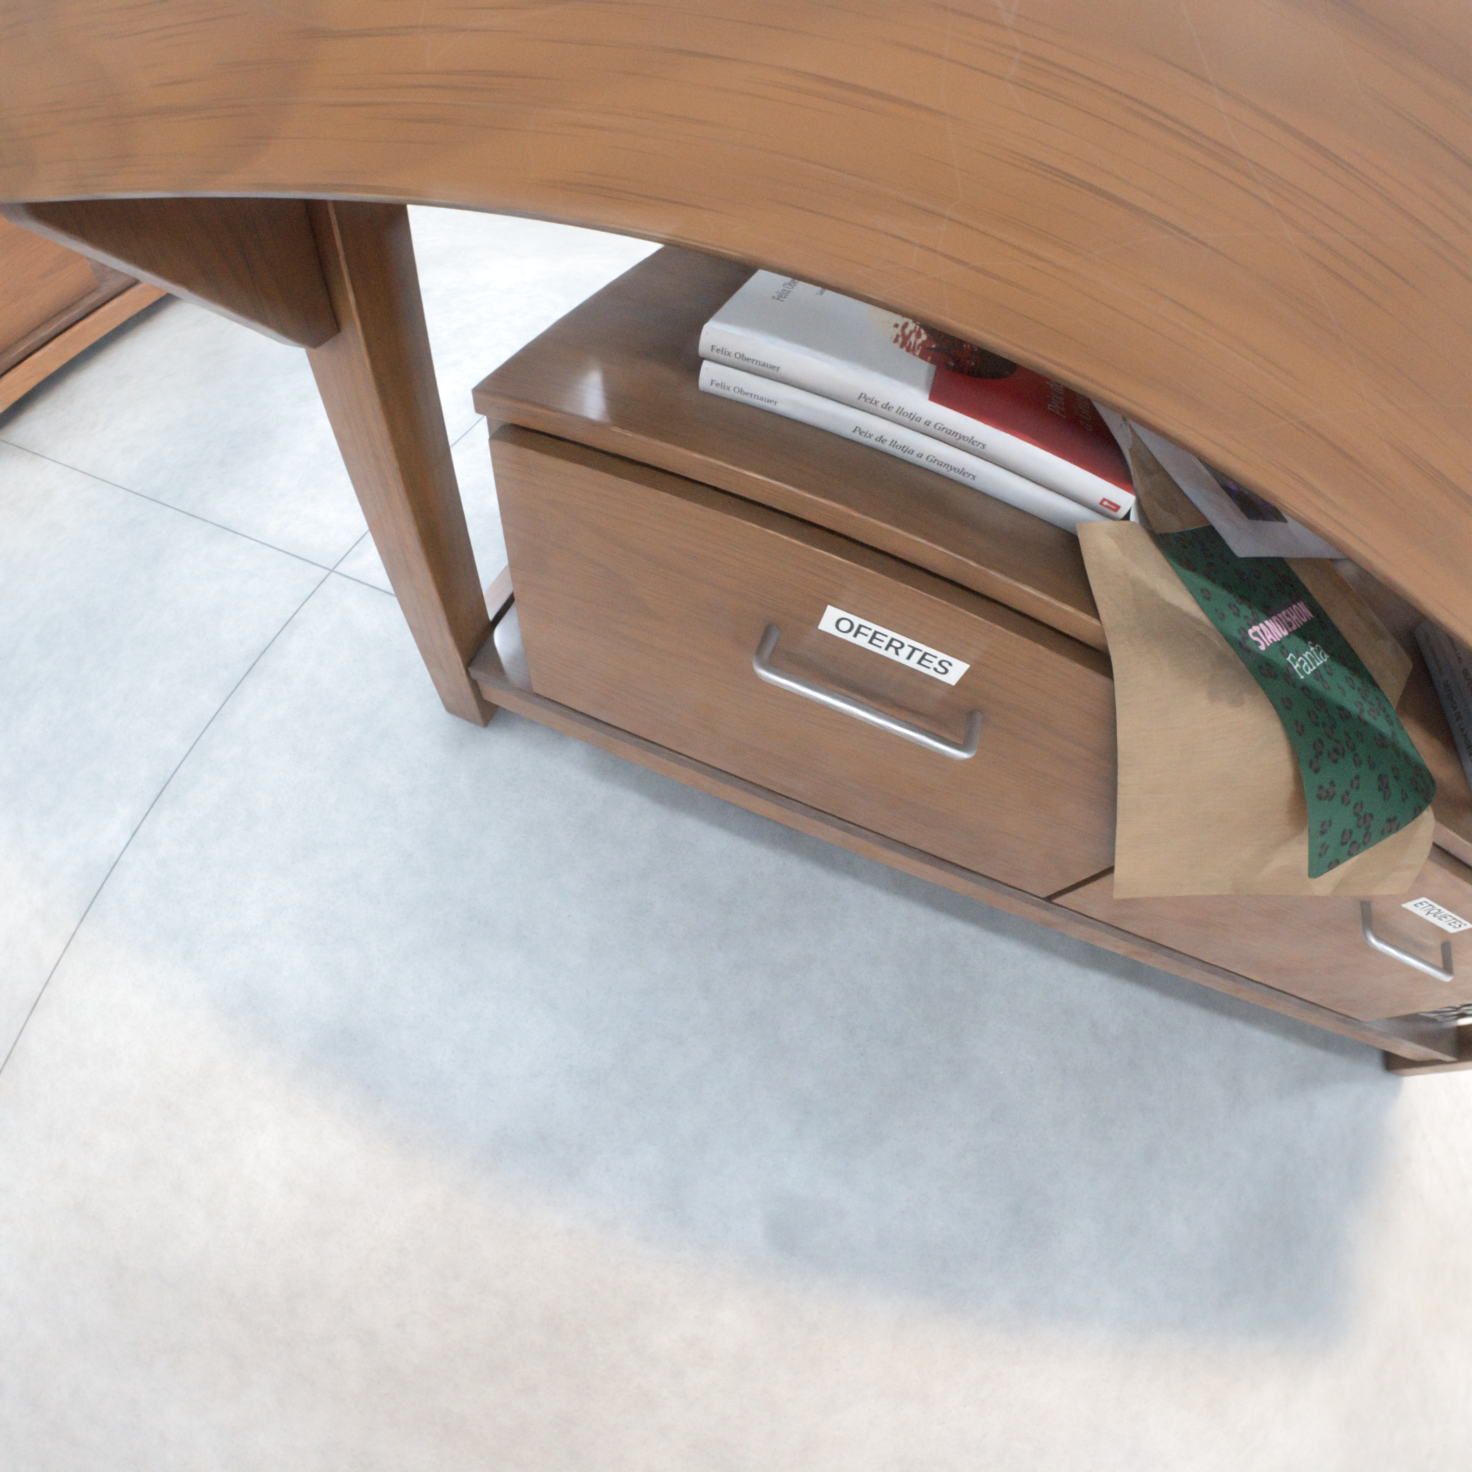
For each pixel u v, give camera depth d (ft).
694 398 1.129
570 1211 1.616
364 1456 1.122
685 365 1.184
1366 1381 1.372
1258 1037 2.122
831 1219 1.695
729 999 1.998
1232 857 1.247
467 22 0.169
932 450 1.078
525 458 1.125
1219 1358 1.469
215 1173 1.447
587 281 4.092
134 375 3.140
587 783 2.279
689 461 1.066
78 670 2.133
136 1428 0.983
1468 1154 1.883
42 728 1.982
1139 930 1.805
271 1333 1.250
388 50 0.182
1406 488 0.187
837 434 1.133
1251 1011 2.176
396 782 2.168
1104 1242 1.699
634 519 1.171
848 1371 1.453
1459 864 1.007
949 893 2.272
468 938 1.963
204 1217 1.371
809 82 0.169
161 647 2.256
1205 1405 1.378
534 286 3.981
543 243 4.400
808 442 1.109
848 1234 1.675
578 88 0.189
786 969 2.069
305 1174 1.516
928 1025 2.032
